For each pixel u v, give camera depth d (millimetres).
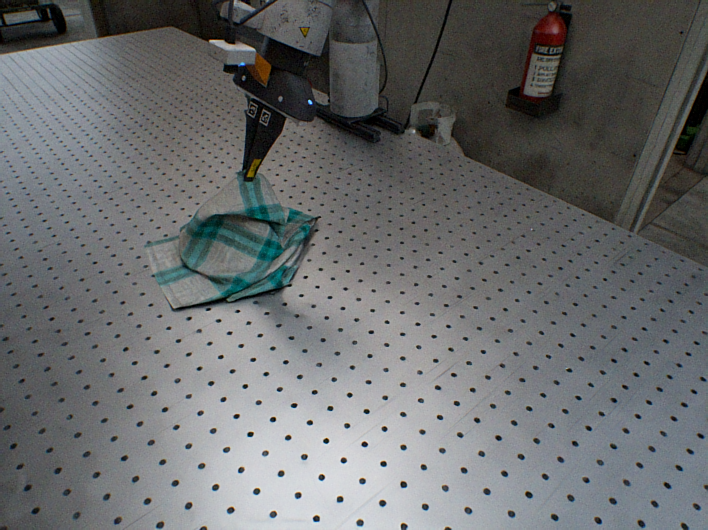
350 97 973
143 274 640
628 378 518
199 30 3552
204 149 930
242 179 614
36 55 1406
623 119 1609
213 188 816
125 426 463
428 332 567
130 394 492
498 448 452
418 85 2220
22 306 588
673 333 571
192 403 485
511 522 400
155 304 596
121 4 3140
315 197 798
